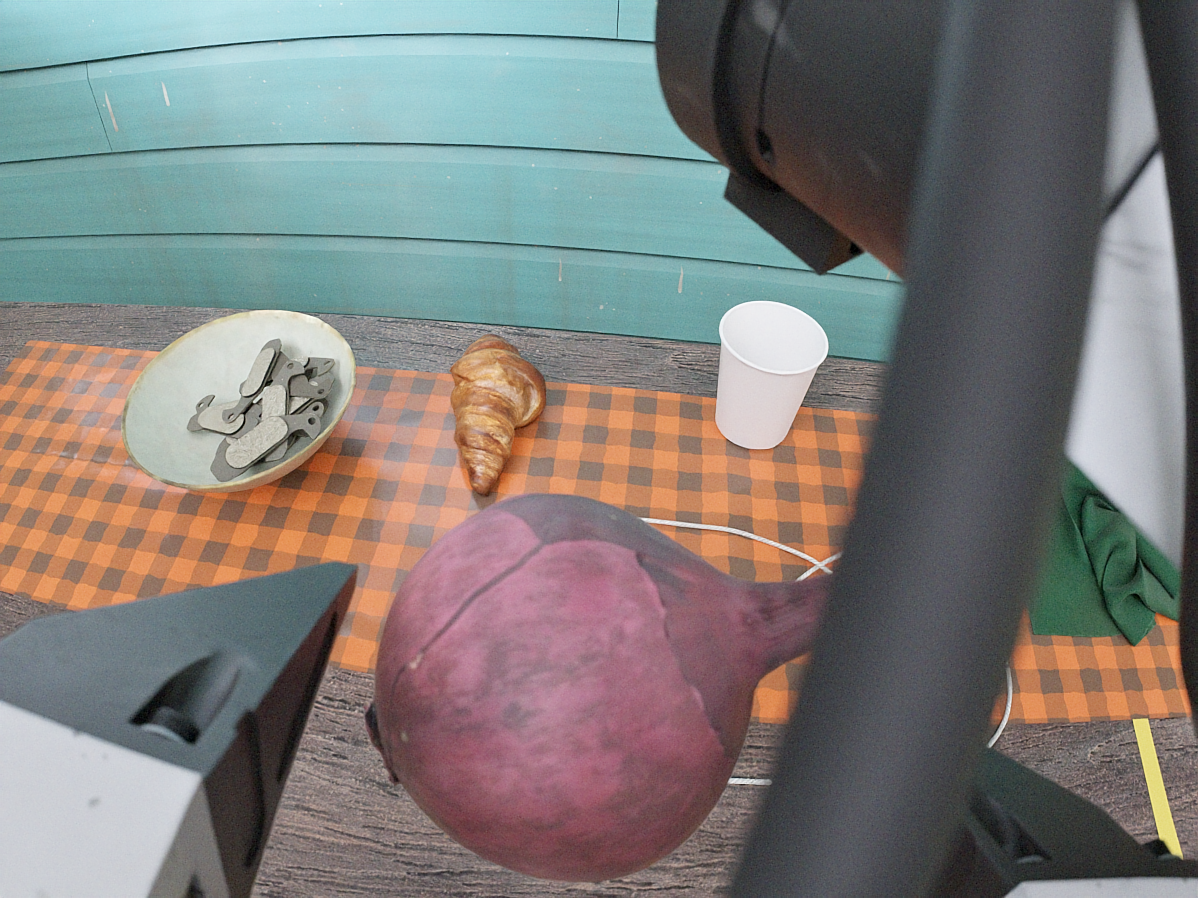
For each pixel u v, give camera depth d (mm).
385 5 623
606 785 104
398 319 667
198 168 768
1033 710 425
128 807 53
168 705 72
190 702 75
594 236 803
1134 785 384
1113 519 504
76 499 514
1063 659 449
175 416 529
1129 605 467
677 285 841
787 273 816
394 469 547
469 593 115
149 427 502
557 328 907
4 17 621
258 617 94
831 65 68
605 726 104
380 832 375
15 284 917
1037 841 79
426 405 593
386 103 702
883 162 69
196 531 501
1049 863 74
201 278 891
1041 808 88
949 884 80
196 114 715
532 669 106
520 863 110
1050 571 494
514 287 866
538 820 103
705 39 77
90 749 56
